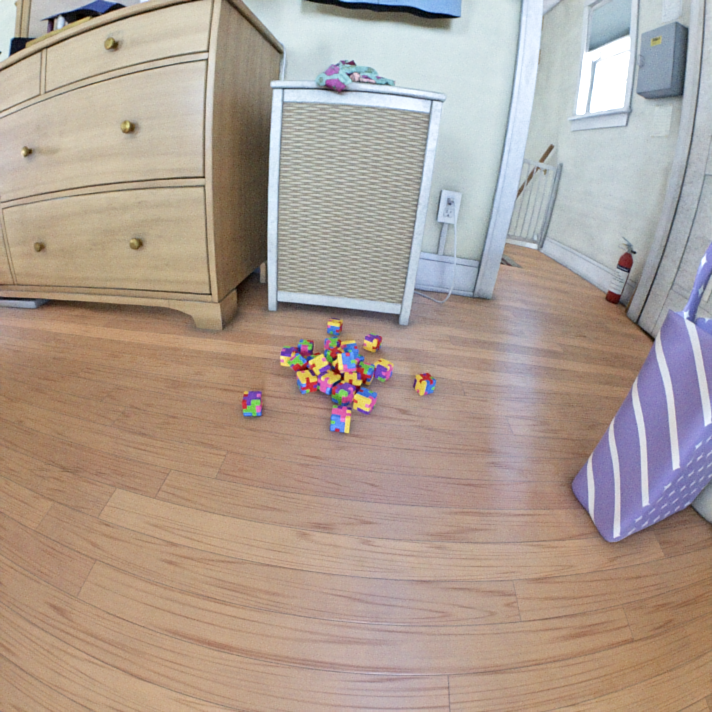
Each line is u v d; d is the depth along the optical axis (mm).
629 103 1294
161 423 538
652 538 388
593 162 1776
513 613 318
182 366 690
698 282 308
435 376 751
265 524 408
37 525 324
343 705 231
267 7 770
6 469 379
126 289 807
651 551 368
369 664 271
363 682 254
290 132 723
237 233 857
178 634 268
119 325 822
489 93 891
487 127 954
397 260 878
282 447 530
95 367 648
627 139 1399
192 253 744
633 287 1471
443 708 229
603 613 301
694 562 334
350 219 831
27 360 633
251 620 299
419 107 670
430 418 625
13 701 136
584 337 1057
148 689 208
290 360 695
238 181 794
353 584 350
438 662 273
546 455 555
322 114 697
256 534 393
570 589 337
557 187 2282
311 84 648
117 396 580
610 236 1671
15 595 234
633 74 1189
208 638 272
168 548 354
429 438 578
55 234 720
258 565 357
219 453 502
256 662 260
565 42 1810
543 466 532
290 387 668
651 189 1278
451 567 374
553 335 1033
